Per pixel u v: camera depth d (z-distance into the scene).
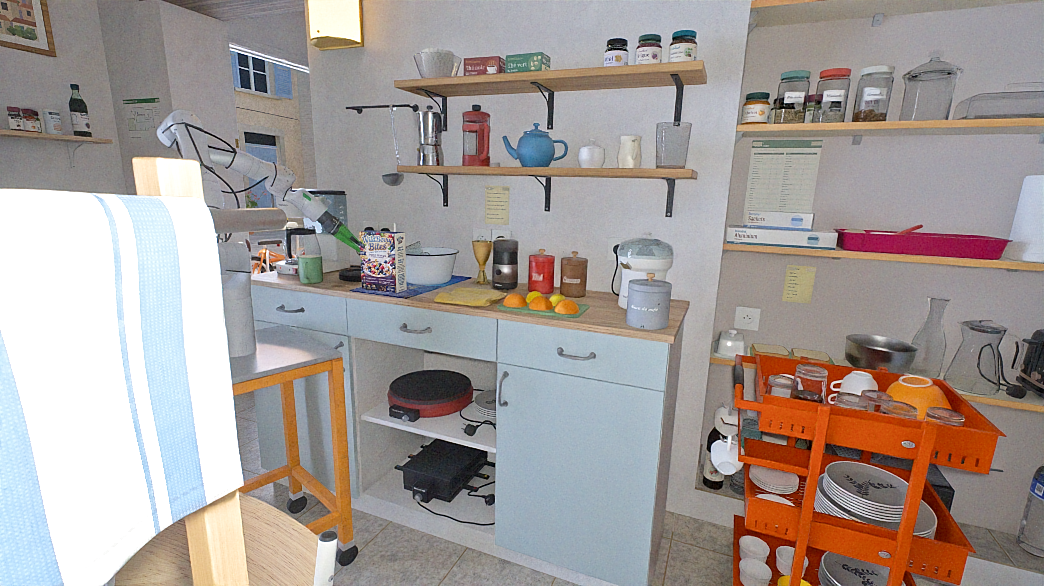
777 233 1.531
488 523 1.703
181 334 0.219
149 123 2.538
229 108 2.720
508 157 1.821
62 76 2.418
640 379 1.320
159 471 0.216
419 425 1.723
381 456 1.931
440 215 1.982
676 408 1.762
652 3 1.538
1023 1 1.339
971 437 1.059
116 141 2.652
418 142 1.955
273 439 1.955
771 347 1.693
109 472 0.195
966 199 1.479
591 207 1.738
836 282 1.651
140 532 0.208
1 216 0.160
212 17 2.581
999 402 1.388
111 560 0.194
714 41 1.493
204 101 2.591
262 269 5.205
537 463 1.499
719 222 1.587
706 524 1.792
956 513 1.649
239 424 2.563
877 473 1.351
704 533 1.801
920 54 1.455
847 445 1.135
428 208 1.997
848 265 1.628
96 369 0.191
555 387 1.424
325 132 2.121
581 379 1.387
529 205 1.826
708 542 1.798
